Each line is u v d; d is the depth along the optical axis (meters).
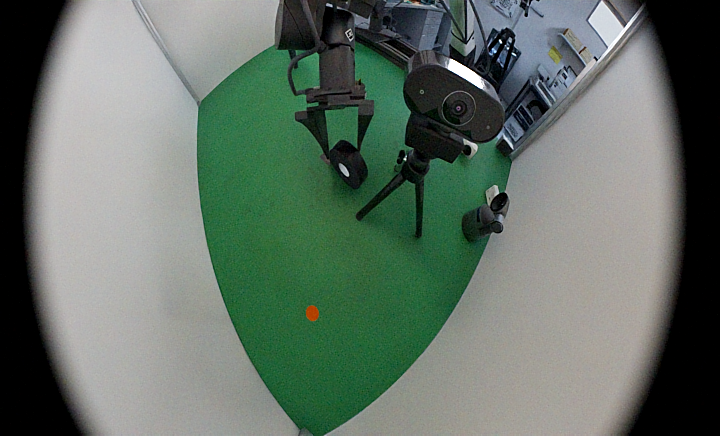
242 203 0.309
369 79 0.453
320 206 0.313
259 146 0.359
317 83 0.441
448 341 0.197
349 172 0.280
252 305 0.243
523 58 0.994
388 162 0.350
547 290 0.080
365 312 0.254
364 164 0.267
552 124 0.188
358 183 0.282
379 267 0.280
